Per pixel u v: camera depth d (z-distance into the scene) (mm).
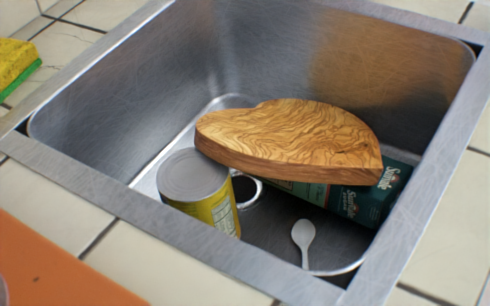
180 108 769
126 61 663
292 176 559
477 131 478
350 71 685
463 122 485
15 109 581
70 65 625
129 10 700
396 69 644
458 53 579
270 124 639
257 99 808
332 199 615
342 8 640
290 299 385
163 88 730
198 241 430
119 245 439
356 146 614
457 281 378
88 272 394
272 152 569
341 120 684
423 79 629
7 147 538
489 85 516
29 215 473
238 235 639
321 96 736
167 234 439
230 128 612
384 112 691
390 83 660
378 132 715
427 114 654
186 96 773
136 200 468
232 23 751
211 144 580
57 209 474
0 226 435
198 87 789
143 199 468
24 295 385
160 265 421
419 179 446
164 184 579
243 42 760
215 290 400
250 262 411
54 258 406
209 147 583
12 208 481
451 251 396
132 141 709
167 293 403
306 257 602
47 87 601
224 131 602
